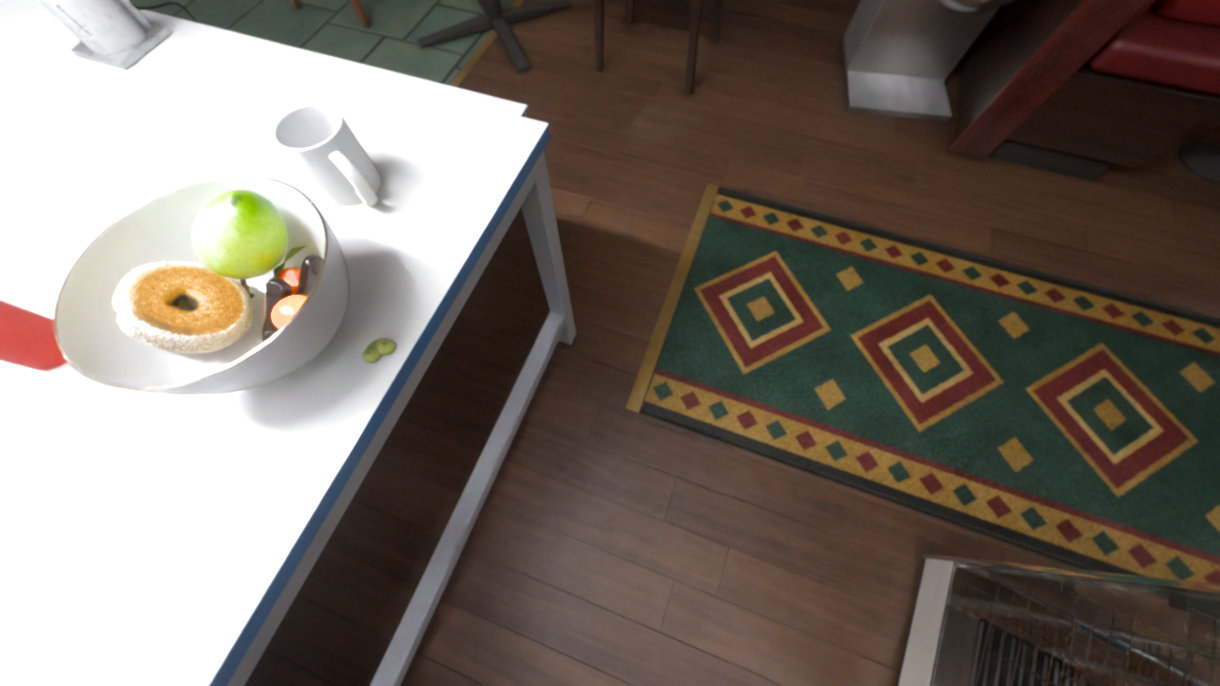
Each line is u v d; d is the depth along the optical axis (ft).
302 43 6.477
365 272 1.738
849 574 3.519
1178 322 4.414
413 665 3.293
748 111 5.779
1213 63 3.927
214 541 1.334
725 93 5.930
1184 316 4.442
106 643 1.227
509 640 3.353
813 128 5.636
